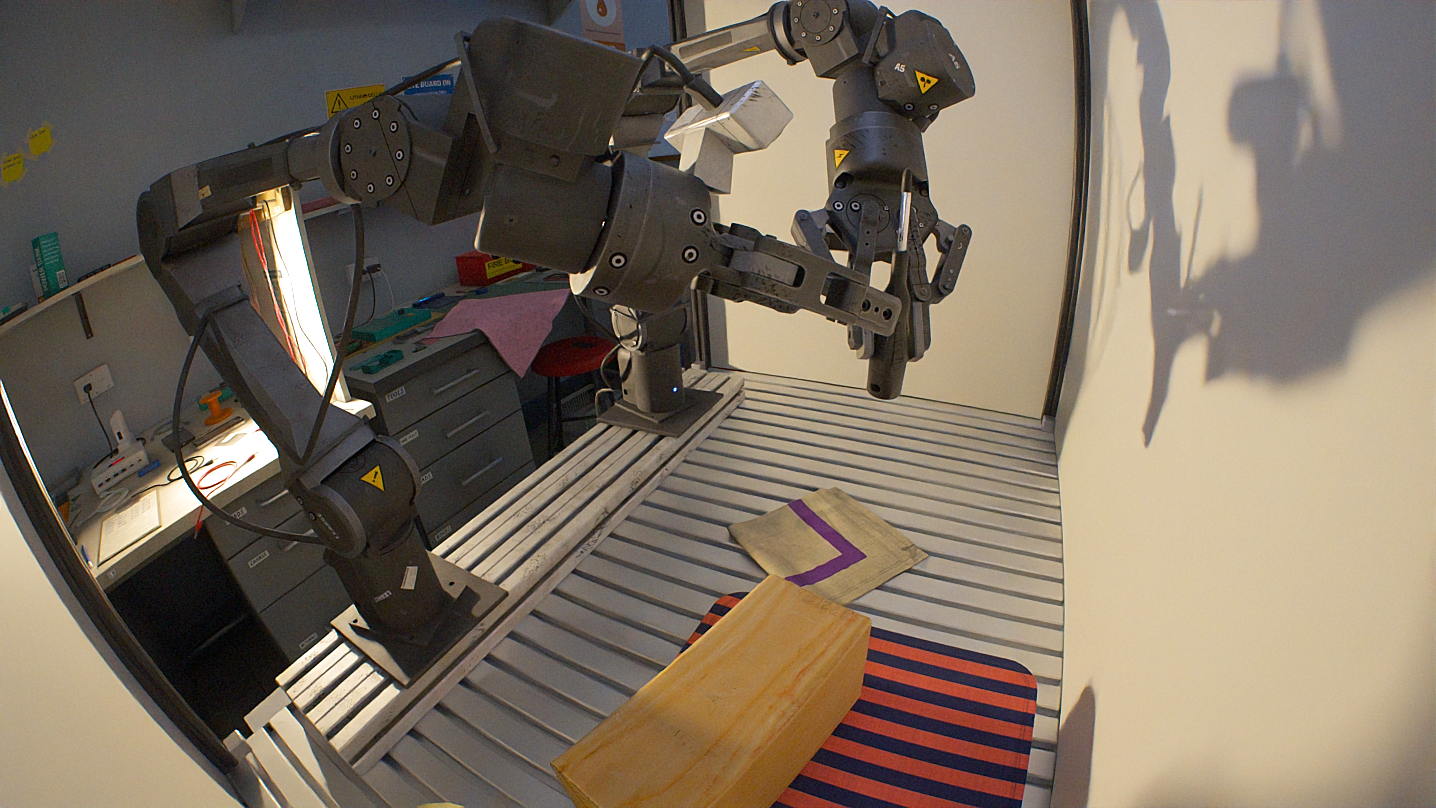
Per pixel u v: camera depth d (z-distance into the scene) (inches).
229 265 13.56
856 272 9.59
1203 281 8.57
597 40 92.65
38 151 23.71
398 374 48.00
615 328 27.86
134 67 30.50
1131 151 13.85
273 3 42.13
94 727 5.06
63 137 26.01
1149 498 10.99
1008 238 26.06
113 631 9.44
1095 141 19.66
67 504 29.80
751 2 26.02
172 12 31.37
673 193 9.49
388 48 58.95
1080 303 23.84
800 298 9.46
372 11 54.42
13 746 2.21
